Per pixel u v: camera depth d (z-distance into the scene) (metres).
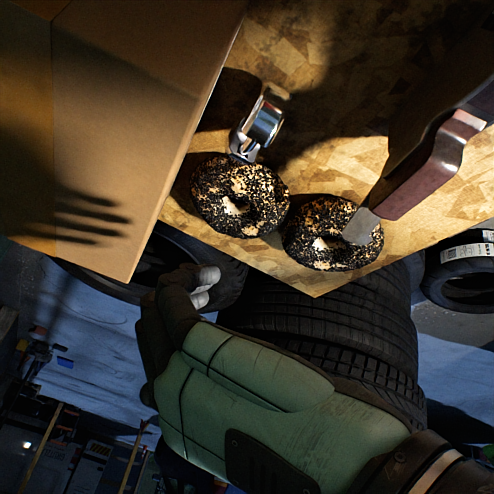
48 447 11.428
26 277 3.085
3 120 0.239
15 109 0.228
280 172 0.415
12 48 0.193
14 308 3.894
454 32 0.267
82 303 3.279
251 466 0.148
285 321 0.966
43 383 7.884
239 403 0.150
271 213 0.419
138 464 15.650
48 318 3.899
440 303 1.596
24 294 3.451
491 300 1.615
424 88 0.291
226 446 0.153
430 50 0.280
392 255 0.486
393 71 0.298
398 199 0.289
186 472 6.829
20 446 11.062
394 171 0.292
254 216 0.438
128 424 10.540
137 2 0.206
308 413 0.138
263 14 0.287
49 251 0.381
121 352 4.323
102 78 0.196
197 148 0.415
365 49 0.290
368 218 0.337
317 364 0.885
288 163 0.401
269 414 0.145
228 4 0.238
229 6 0.237
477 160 0.345
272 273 0.593
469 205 0.390
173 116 0.205
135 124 0.216
